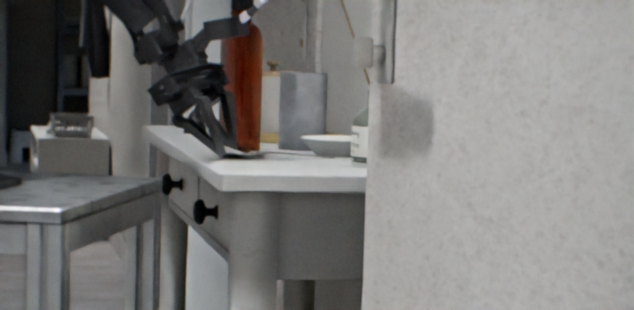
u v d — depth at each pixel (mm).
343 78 3035
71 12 12744
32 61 12727
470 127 1733
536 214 1597
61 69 12370
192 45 2275
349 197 2168
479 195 1714
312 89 2516
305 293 3081
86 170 8035
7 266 7111
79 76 12809
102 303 6244
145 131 2995
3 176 2299
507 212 1655
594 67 1491
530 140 1608
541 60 1585
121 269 7135
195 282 5014
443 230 1798
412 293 1878
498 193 1673
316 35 3217
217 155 2385
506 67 1654
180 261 3028
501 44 1664
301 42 3376
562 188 1549
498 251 1674
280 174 2108
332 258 2172
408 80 1884
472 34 1727
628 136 1437
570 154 1534
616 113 1456
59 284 2004
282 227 2155
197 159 2310
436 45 1811
